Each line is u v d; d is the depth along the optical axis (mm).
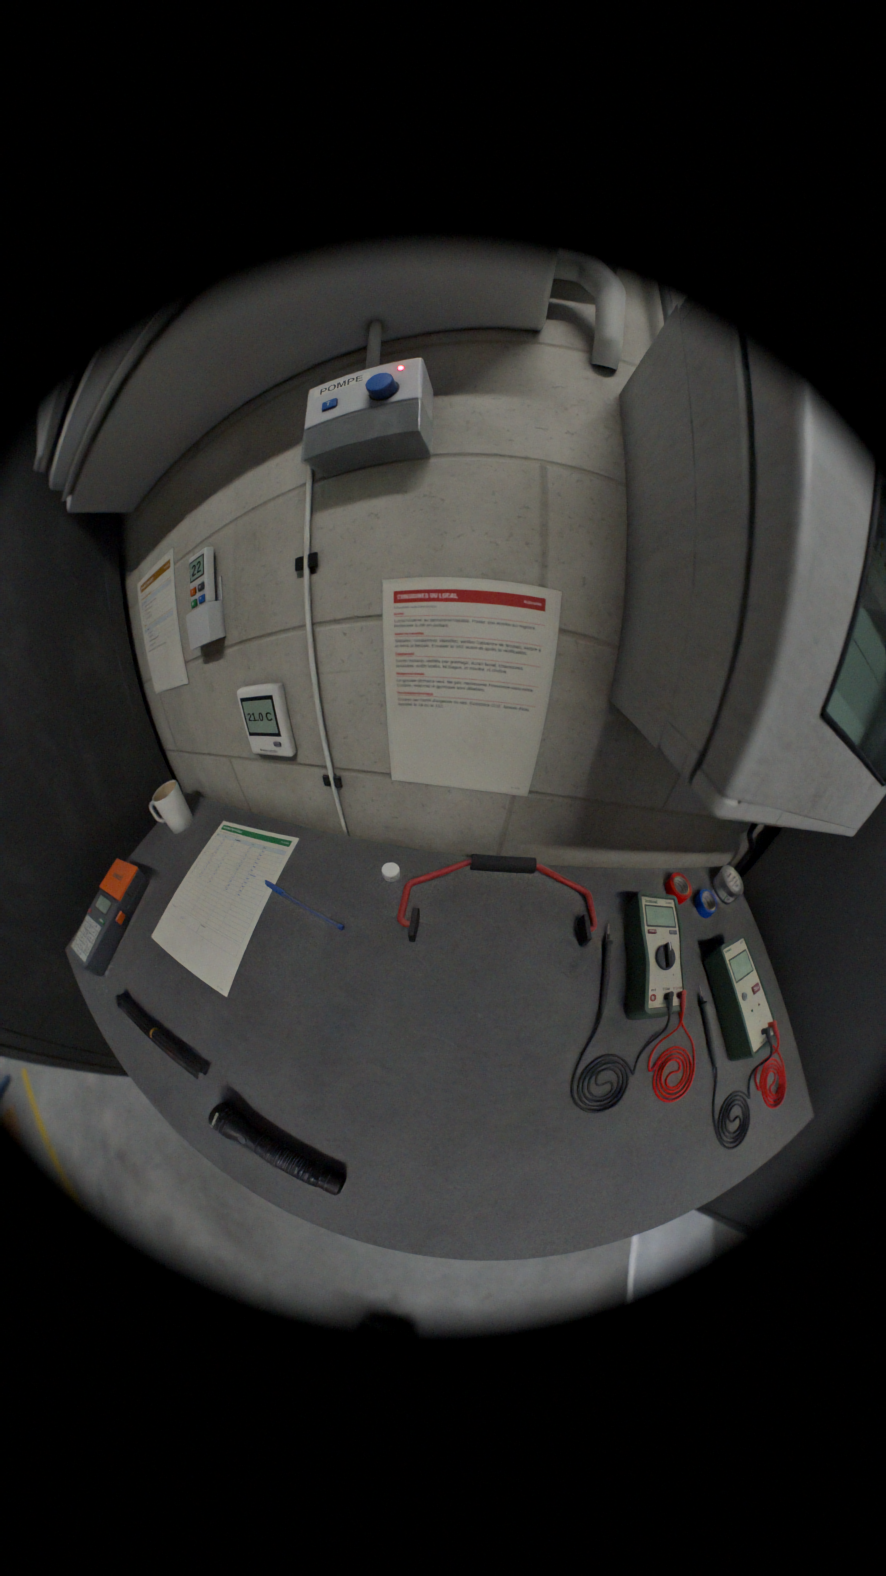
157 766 426
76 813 179
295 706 325
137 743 350
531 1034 191
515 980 251
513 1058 169
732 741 75
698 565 65
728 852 318
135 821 356
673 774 271
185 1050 99
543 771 317
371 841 429
